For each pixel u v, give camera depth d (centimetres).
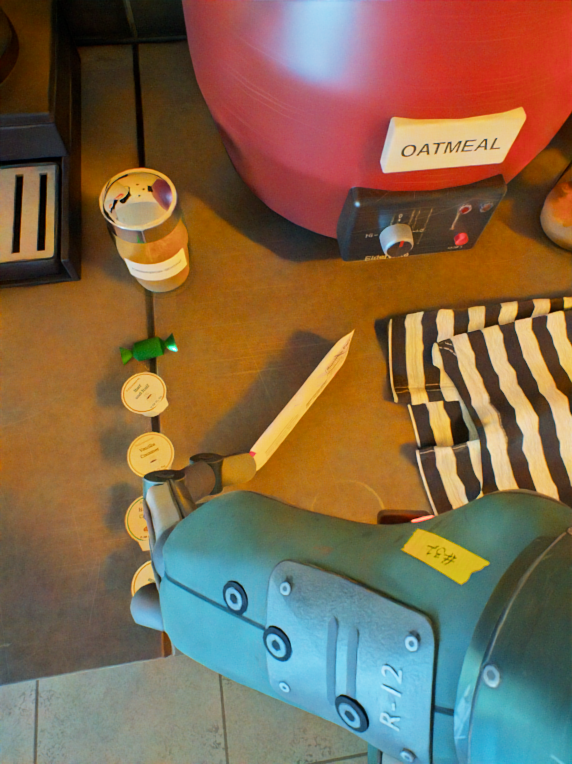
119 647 38.7
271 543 12.6
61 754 111.4
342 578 11.3
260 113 37.8
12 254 46.8
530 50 31.4
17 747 111.5
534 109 35.5
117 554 41.1
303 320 49.5
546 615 8.0
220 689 117.2
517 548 10.0
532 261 53.2
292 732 114.6
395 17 29.3
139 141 58.3
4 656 38.2
